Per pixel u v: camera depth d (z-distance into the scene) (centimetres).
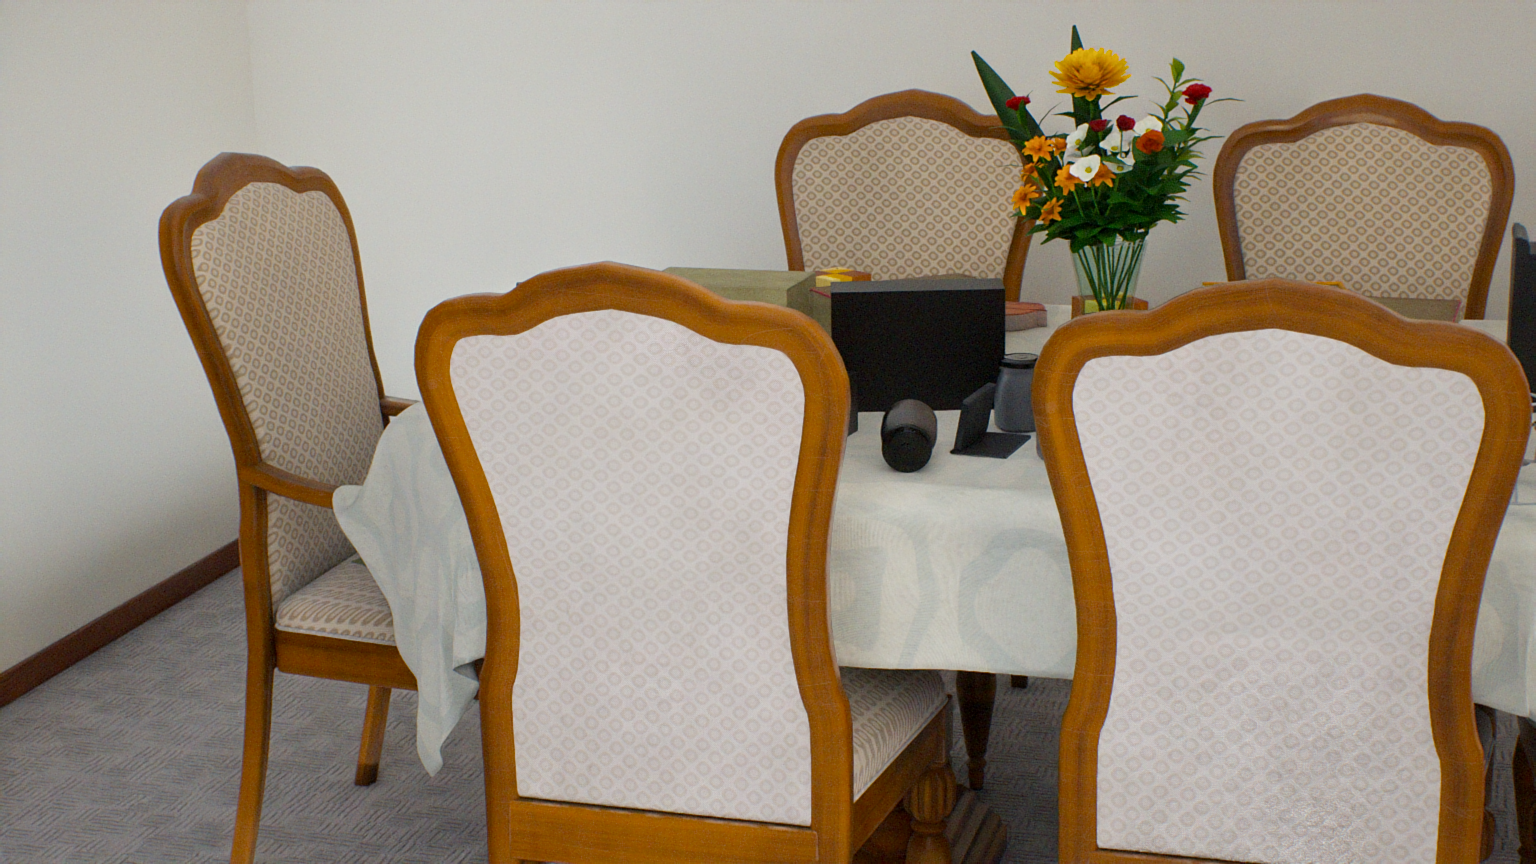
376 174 492.5
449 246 491.7
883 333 297.7
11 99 412.3
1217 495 227.8
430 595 288.7
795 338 230.0
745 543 244.0
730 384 235.6
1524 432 215.4
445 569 281.5
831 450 235.6
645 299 232.3
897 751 273.9
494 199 485.8
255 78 495.3
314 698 418.2
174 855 352.3
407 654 302.8
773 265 471.2
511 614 256.8
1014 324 348.1
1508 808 356.9
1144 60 438.5
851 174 396.8
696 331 233.4
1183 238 444.9
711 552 245.6
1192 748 240.0
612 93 472.0
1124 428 227.4
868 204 395.6
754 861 255.7
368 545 308.6
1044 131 447.7
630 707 256.2
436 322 241.3
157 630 457.9
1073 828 245.9
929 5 448.1
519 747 262.2
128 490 456.4
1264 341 218.6
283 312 330.6
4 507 416.6
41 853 354.0
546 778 262.1
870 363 298.7
